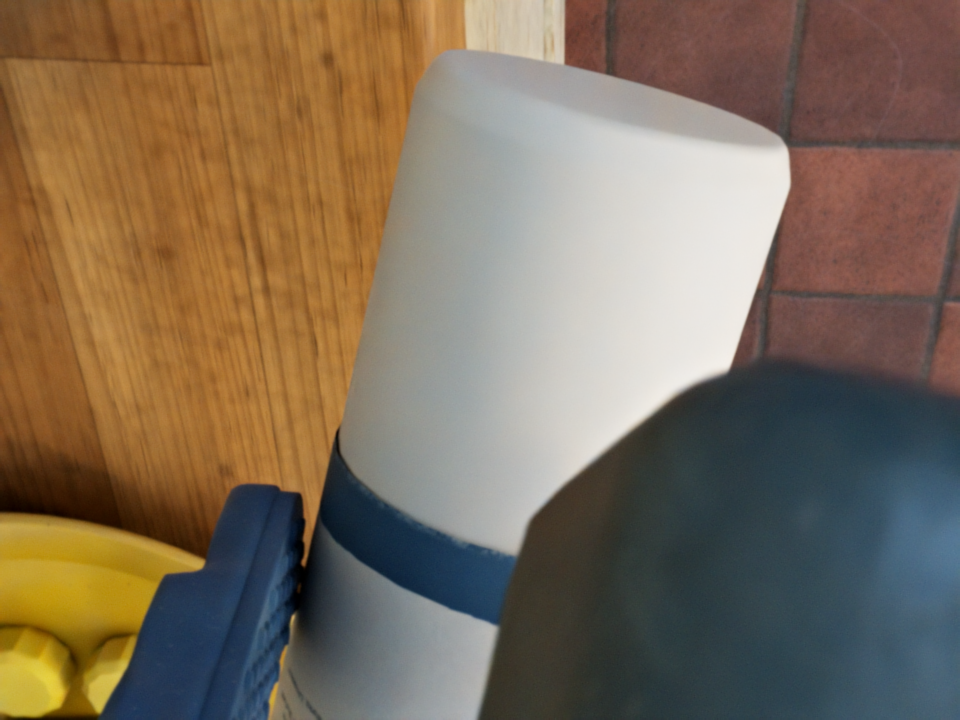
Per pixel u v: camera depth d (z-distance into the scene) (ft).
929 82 3.862
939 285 4.237
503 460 0.557
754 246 0.561
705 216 0.530
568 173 0.517
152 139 0.858
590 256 0.526
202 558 1.009
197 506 1.045
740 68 3.905
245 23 0.803
